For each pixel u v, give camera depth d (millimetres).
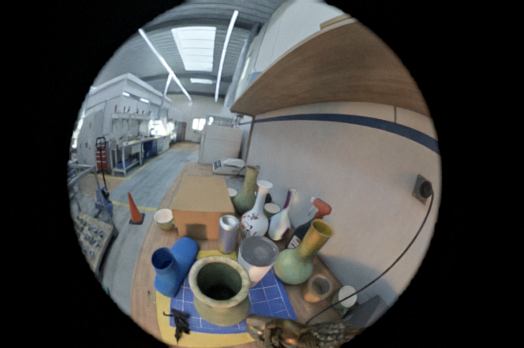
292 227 591
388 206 177
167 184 2227
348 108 307
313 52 140
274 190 828
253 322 124
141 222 1044
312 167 518
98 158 1090
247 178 559
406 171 121
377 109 189
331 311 136
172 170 2996
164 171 2793
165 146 4639
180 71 3976
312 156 519
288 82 351
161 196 1777
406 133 103
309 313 154
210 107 9554
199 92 8187
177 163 3643
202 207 366
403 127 109
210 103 9382
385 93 110
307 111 534
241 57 1686
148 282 141
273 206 678
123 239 649
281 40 666
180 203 348
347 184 341
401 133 122
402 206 126
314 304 185
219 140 1414
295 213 605
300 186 590
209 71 4511
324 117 433
